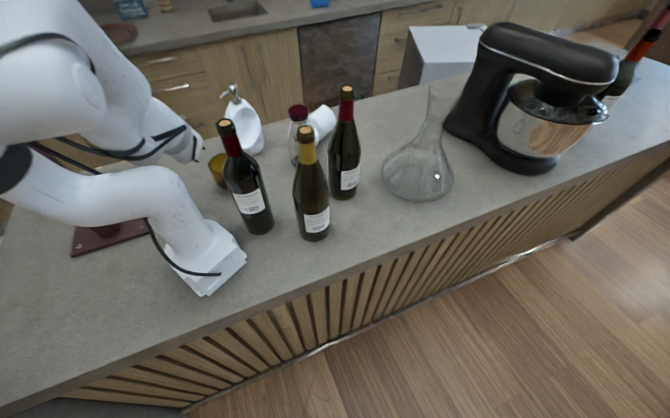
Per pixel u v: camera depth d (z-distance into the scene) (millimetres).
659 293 1463
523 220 1018
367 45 1938
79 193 393
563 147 682
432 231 668
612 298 1454
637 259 1588
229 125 462
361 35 1869
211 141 913
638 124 902
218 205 739
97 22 1674
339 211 714
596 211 1447
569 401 1188
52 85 235
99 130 369
